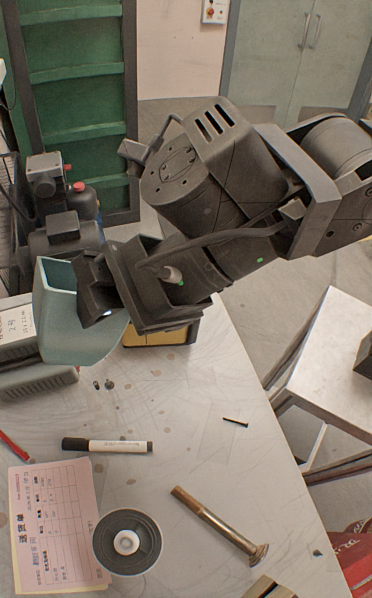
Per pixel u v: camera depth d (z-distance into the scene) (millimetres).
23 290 1312
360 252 1993
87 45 1195
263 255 218
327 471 820
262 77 2418
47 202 1165
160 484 439
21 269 920
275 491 434
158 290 224
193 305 252
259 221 205
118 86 1391
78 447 450
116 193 1895
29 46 1119
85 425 489
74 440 457
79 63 1249
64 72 1219
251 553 358
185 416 506
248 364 568
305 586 343
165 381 543
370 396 602
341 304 748
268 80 2452
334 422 603
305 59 2347
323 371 637
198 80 2184
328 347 673
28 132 1379
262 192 173
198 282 233
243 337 1572
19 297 635
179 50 1964
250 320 1634
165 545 384
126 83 1340
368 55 2351
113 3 1079
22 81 1185
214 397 528
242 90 2481
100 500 419
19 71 1146
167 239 248
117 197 1920
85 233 1005
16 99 1237
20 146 1420
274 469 455
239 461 463
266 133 185
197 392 533
